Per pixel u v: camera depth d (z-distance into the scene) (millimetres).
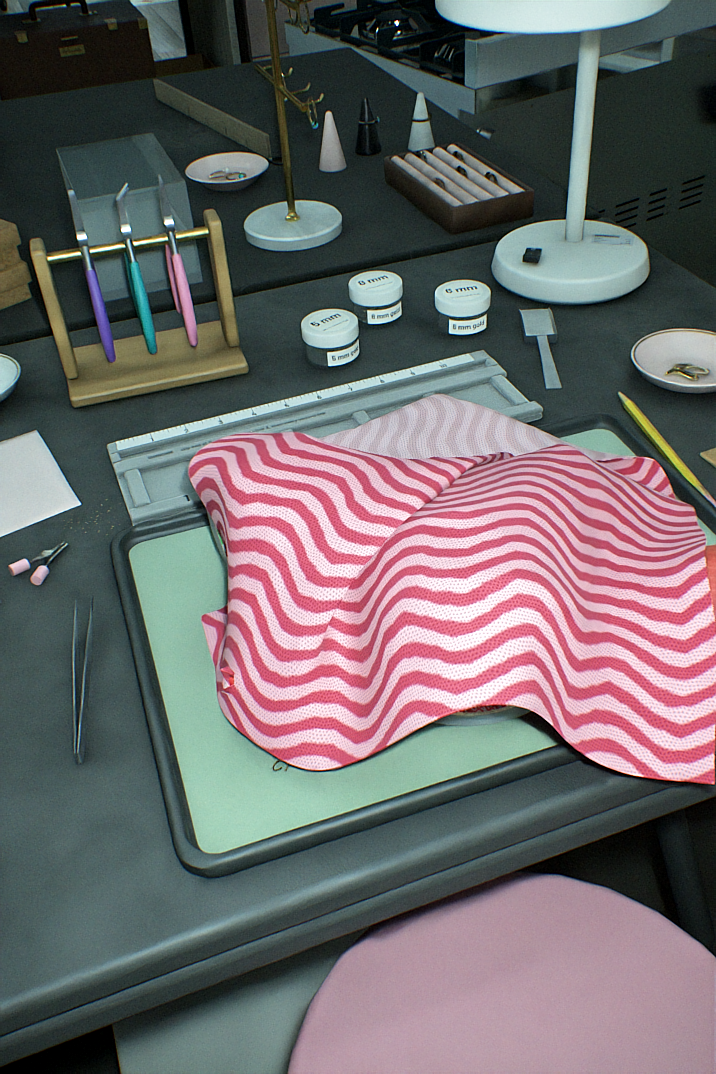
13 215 1095
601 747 452
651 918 687
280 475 507
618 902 697
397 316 848
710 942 820
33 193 1144
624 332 813
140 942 429
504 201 986
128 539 630
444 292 820
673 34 1655
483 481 519
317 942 463
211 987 1115
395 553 475
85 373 794
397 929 691
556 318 839
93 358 812
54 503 677
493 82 1514
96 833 472
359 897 453
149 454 700
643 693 468
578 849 1462
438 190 1008
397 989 659
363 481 506
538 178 1088
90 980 420
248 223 1006
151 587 599
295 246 976
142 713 528
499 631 428
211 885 448
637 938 677
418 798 462
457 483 527
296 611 474
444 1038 633
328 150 1131
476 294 813
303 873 449
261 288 928
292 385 780
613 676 467
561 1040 629
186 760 497
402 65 1636
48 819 480
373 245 979
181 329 842
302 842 451
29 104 1420
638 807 495
